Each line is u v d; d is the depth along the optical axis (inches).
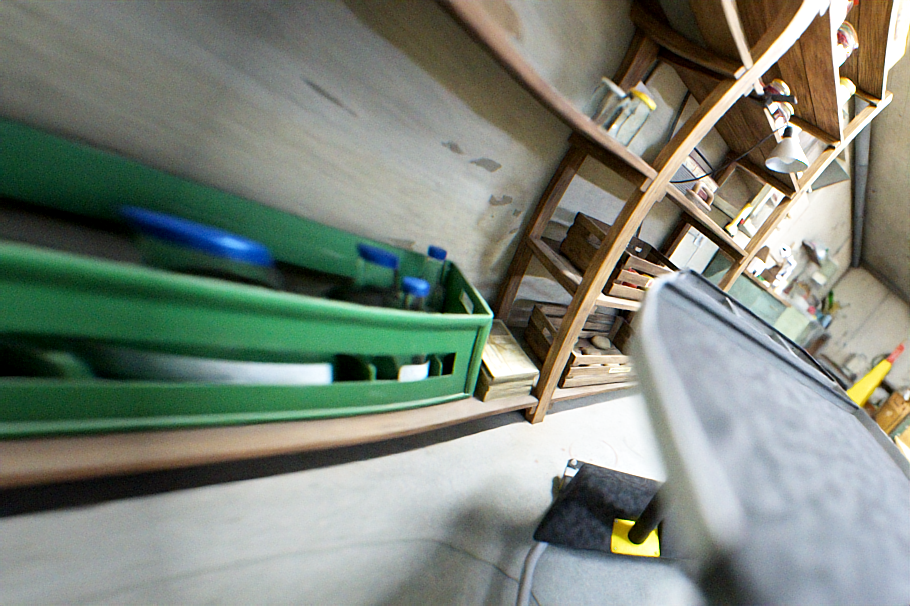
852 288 201.72
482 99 17.88
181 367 12.35
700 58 19.49
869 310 202.35
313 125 15.71
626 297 34.32
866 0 24.86
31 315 10.59
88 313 10.80
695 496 4.69
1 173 13.17
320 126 15.78
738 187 56.00
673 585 30.64
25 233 15.32
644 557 30.89
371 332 13.83
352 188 17.07
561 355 29.72
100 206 13.83
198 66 14.42
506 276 29.25
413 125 16.93
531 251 29.27
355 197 17.28
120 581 12.17
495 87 17.95
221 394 12.81
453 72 16.78
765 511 6.71
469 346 20.28
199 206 14.33
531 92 15.09
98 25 13.75
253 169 15.77
